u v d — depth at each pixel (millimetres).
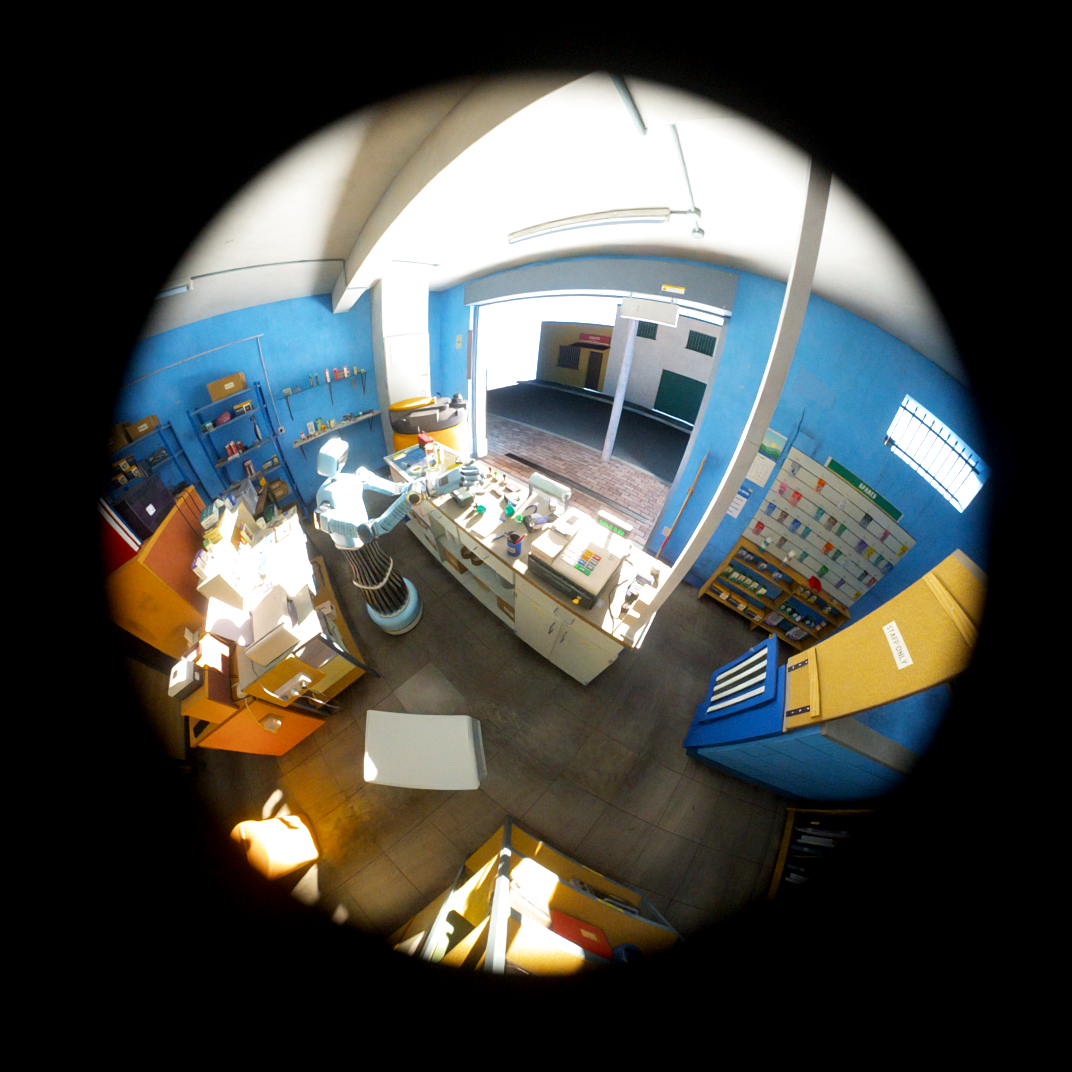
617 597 1022
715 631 1793
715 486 1686
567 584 954
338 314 1492
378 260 715
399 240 574
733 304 838
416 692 1237
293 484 2022
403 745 705
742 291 788
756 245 418
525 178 393
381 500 2797
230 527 665
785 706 535
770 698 637
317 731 755
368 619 1568
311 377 1535
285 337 1139
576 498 3252
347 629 1280
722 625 1841
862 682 246
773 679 703
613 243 952
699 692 1352
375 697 1115
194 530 458
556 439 4907
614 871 397
